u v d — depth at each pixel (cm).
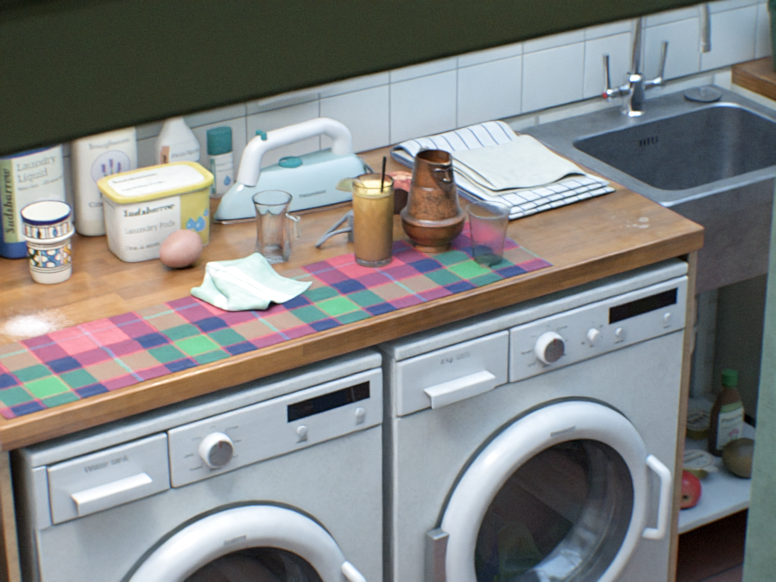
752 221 399.1
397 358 336.3
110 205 349.3
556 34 111.3
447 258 350.7
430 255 352.5
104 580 320.3
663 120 420.4
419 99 397.6
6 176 345.7
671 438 378.1
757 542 191.8
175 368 316.4
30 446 307.7
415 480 347.8
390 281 343.3
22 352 321.2
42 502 308.7
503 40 108.3
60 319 331.8
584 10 110.3
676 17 425.5
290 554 334.5
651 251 358.0
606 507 378.1
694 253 366.3
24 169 346.3
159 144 364.3
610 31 417.3
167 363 317.9
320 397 330.0
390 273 345.7
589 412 358.9
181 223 352.0
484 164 382.3
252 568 369.5
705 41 396.9
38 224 337.9
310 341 325.1
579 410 358.0
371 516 345.3
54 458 307.3
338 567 339.1
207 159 373.4
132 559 321.8
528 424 353.5
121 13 94.8
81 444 309.1
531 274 346.0
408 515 349.7
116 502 312.6
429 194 348.3
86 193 356.7
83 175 355.4
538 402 356.7
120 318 331.8
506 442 351.9
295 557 335.4
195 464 321.5
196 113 101.0
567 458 397.7
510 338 348.0
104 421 309.4
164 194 347.7
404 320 333.7
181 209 351.0
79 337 325.7
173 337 325.4
